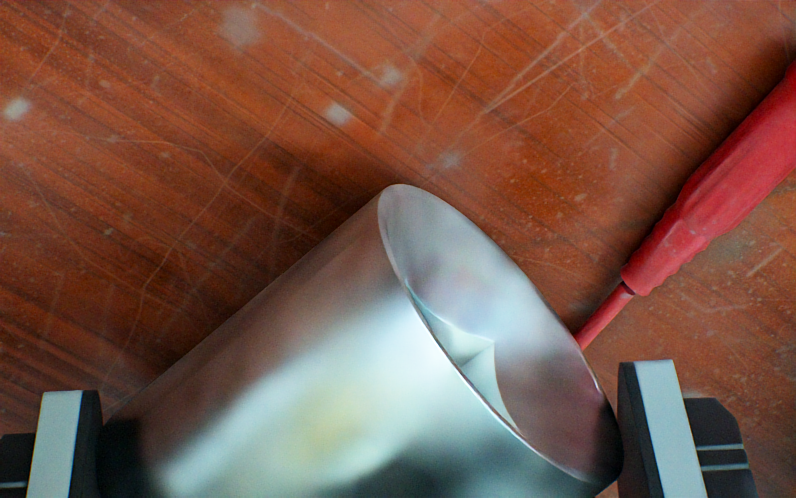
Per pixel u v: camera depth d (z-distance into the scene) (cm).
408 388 26.1
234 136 28.1
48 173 27.9
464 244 29.5
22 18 26.3
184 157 28.2
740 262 31.7
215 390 27.5
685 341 32.5
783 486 35.2
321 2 27.1
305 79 27.8
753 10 28.7
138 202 28.5
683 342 32.5
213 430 27.2
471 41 28.0
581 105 29.1
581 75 28.7
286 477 26.7
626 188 30.2
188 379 28.0
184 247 29.2
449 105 28.6
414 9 27.5
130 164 28.1
